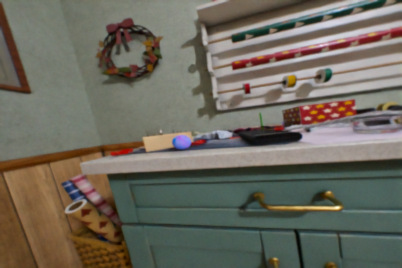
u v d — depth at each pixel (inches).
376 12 21.23
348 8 19.22
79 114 32.59
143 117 32.88
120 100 33.43
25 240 21.56
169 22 28.60
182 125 31.26
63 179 27.49
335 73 21.00
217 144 10.66
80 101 33.34
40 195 24.01
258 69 25.53
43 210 24.04
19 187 21.93
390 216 7.39
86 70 34.08
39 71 26.90
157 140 11.29
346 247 8.05
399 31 18.50
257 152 7.31
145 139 10.91
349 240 7.96
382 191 7.50
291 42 23.93
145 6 29.08
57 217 25.62
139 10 29.45
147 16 29.30
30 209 22.62
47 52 28.70
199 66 28.69
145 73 30.22
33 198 23.16
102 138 36.06
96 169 9.60
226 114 29.01
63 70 30.99
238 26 25.16
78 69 34.26
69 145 29.51
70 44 33.48
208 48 24.22
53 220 25.03
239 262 9.83
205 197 9.62
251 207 9.07
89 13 31.77
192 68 29.02
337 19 22.27
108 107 34.37
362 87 22.90
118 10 30.34
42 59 27.69
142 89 31.90
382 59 21.89
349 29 22.16
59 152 27.50
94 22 31.85
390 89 23.18
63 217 26.45
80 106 33.14
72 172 29.16
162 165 8.54
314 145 6.84
